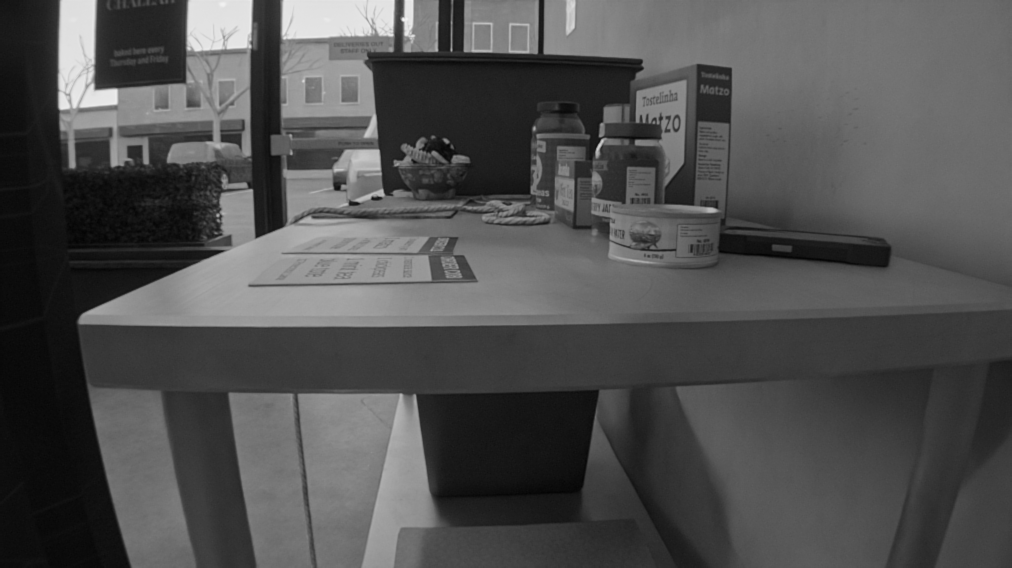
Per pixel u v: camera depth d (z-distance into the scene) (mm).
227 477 325
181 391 304
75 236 3129
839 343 309
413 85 1194
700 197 709
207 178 3353
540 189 840
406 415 1645
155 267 2822
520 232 628
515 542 968
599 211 581
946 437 369
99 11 2643
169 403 306
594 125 1251
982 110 412
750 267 434
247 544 342
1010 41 374
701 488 1008
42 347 67
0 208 60
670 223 419
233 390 283
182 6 2697
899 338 313
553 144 815
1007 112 386
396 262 428
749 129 837
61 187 71
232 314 280
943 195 465
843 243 457
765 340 303
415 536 977
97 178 3081
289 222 705
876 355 313
